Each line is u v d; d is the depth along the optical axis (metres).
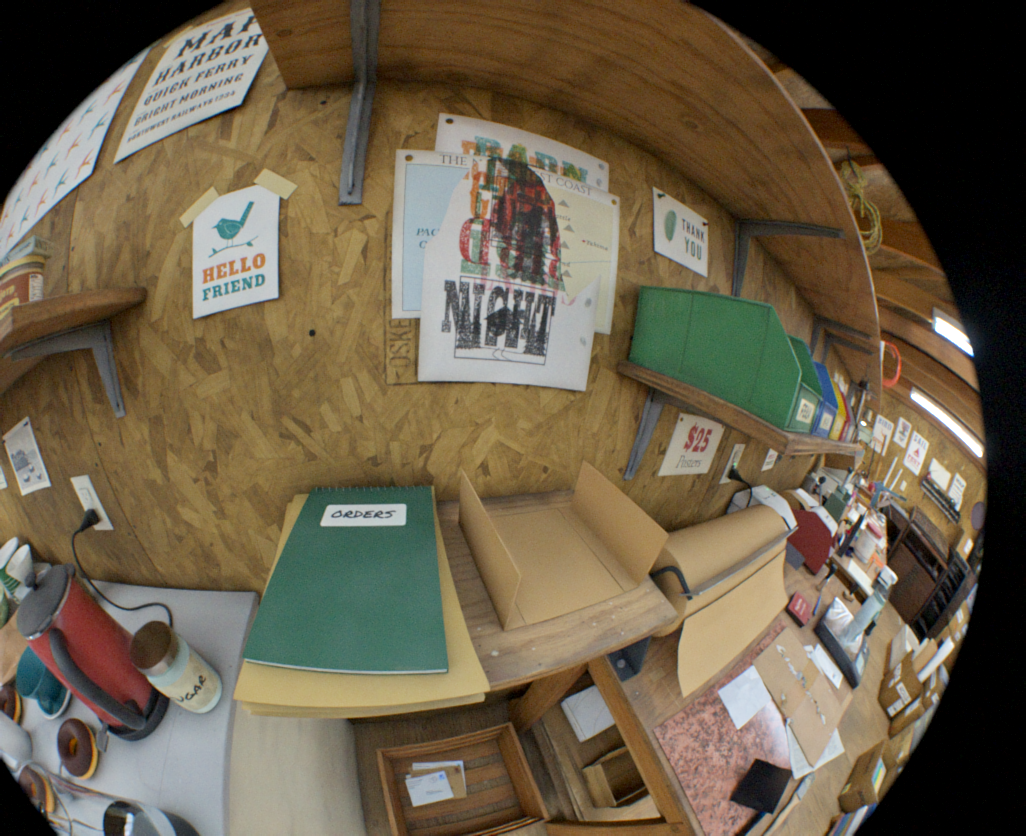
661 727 0.277
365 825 0.543
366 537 0.285
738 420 0.202
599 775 0.521
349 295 0.263
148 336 0.207
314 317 0.266
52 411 0.169
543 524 0.381
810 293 0.296
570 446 0.422
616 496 0.322
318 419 0.324
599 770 0.527
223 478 0.327
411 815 0.599
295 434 0.326
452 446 0.382
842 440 0.284
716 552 0.345
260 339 0.260
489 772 0.760
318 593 0.221
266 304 0.243
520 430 0.391
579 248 0.274
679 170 0.199
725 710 0.264
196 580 0.399
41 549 0.239
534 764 0.783
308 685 0.162
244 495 0.347
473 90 0.142
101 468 0.252
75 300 0.080
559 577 0.303
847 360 0.472
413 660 0.180
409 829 0.552
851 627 0.233
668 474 0.510
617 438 0.435
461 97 0.148
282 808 0.245
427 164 0.198
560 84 0.111
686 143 0.133
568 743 0.715
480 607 0.271
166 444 0.280
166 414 0.262
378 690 0.168
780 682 0.255
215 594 0.404
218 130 0.098
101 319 0.153
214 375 0.263
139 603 0.333
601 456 0.446
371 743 0.839
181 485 0.313
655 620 0.247
